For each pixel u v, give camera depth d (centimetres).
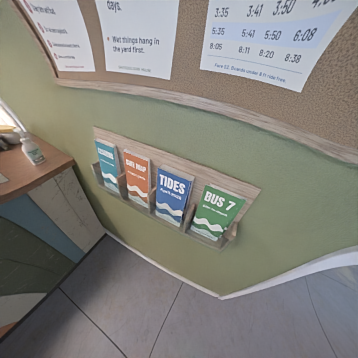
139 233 83.7
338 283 112.4
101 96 35.5
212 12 15.8
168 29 19.1
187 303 93.4
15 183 48.7
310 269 35.6
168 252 80.7
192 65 21.5
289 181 26.4
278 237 36.1
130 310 84.3
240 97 21.4
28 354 68.0
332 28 13.0
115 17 21.1
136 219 72.5
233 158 29.6
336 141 17.8
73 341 70.1
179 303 92.8
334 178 21.5
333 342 85.5
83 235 96.0
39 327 72.9
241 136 26.2
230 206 34.7
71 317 76.1
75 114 45.8
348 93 14.7
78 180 84.0
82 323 74.9
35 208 57.7
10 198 46.1
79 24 24.6
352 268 125.6
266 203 32.0
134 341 72.4
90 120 43.7
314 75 15.1
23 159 61.0
